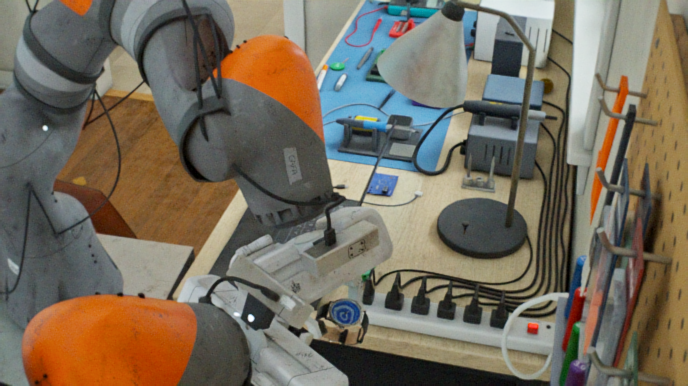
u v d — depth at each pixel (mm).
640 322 564
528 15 2063
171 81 858
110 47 1169
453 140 1851
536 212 1632
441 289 1446
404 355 1363
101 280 1492
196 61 820
